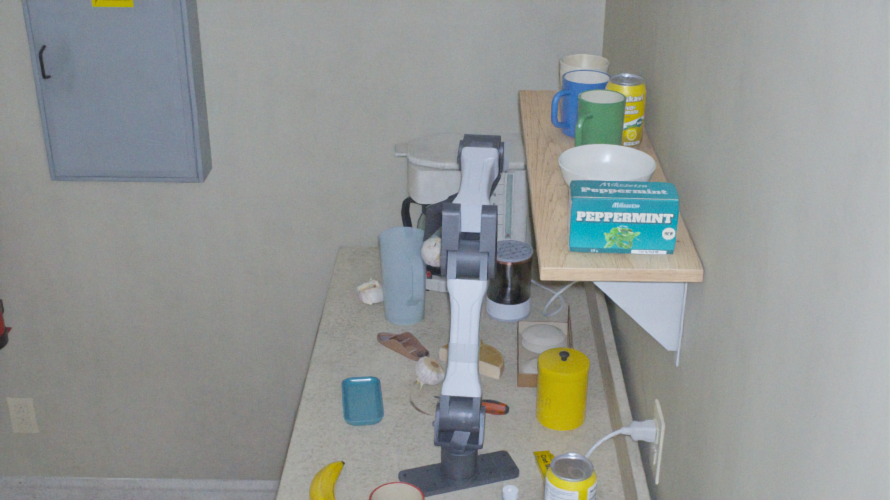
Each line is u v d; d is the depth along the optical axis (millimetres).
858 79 865
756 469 1149
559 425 2000
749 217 1192
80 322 2865
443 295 2471
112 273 2800
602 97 1723
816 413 957
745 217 1209
